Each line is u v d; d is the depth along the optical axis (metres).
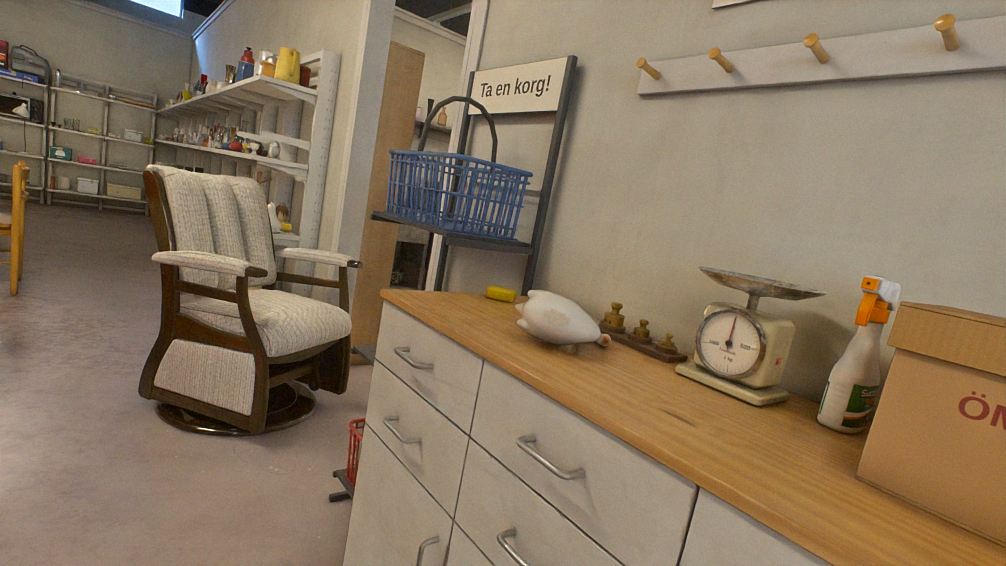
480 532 0.809
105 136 6.793
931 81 0.770
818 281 0.875
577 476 0.637
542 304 0.857
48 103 6.562
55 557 1.307
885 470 0.549
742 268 0.978
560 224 1.368
